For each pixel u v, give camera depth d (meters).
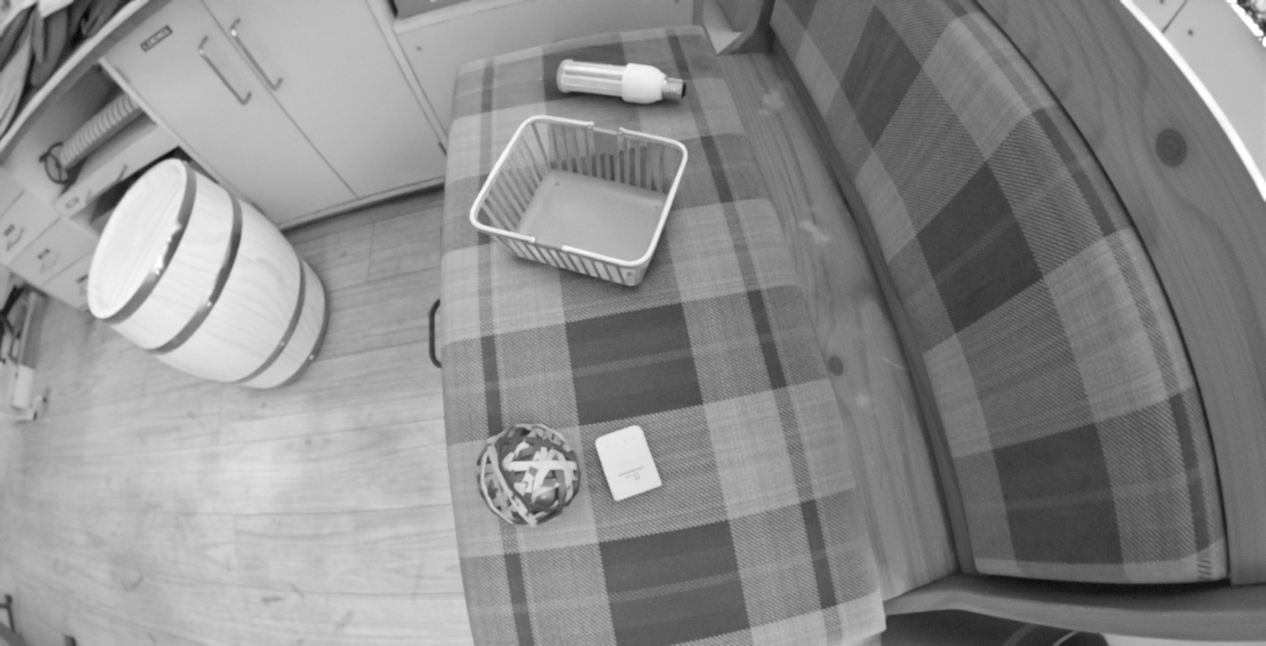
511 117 0.548
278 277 0.796
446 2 0.650
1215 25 0.179
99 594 0.662
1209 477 0.147
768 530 0.377
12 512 0.665
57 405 0.882
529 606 0.353
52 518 0.716
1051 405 0.266
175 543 0.776
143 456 0.854
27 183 0.448
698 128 0.535
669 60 0.581
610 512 0.389
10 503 0.678
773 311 0.451
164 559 0.754
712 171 0.509
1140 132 0.179
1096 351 0.223
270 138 0.762
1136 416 0.192
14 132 0.272
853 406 0.480
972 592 0.340
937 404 0.404
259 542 0.807
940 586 0.389
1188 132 0.145
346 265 1.064
